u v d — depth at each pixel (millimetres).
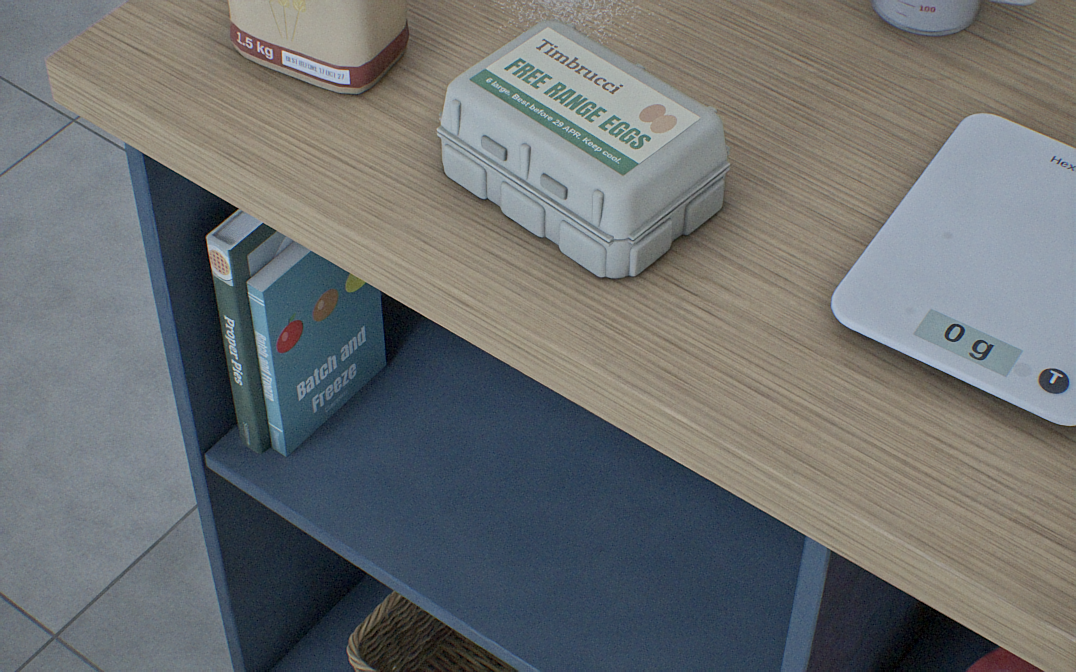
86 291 2416
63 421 2272
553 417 1654
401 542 1564
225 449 1626
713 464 1107
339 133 1258
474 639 1515
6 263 2448
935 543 1041
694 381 1118
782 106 1281
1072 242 1173
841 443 1088
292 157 1243
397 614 1834
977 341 1116
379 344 1665
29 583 2114
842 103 1284
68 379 2317
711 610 1522
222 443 1630
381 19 1257
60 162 2577
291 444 1619
